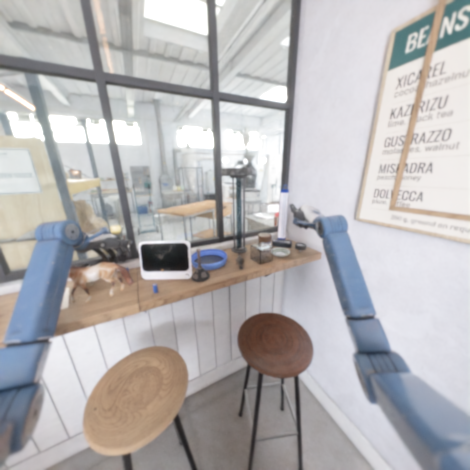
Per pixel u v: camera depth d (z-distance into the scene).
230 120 7.976
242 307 1.292
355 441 1.032
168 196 5.502
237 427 1.124
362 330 0.520
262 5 1.942
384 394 0.363
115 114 6.237
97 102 6.003
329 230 0.628
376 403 0.435
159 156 7.173
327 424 1.129
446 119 0.565
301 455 0.913
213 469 0.966
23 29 3.068
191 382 1.263
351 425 1.039
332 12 0.820
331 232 0.631
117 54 3.850
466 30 0.509
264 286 1.331
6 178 1.547
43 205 1.694
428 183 0.621
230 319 1.276
